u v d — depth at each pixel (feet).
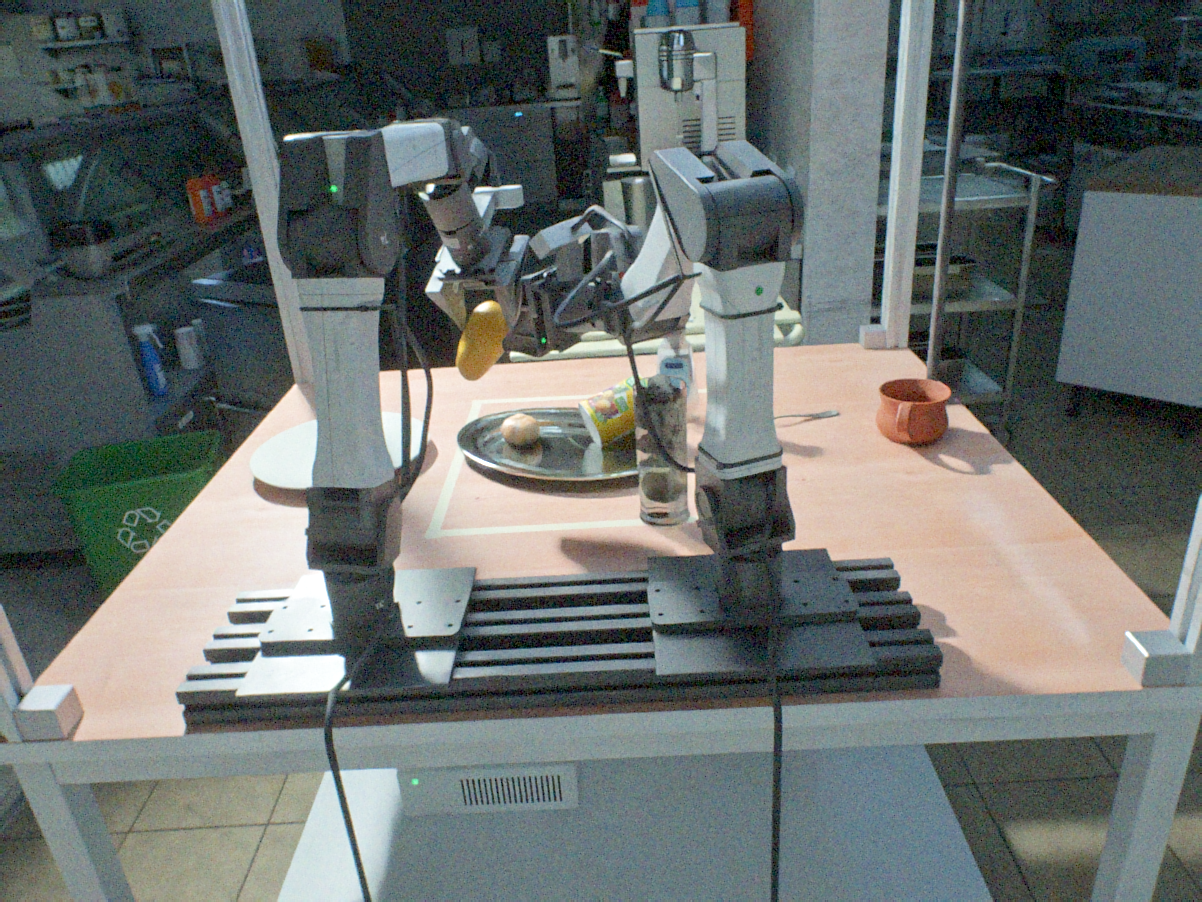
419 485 4.180
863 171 7.269
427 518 3.885
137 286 8.397
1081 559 3.274
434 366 10.344
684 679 2.689
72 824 2.941
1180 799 5.896
